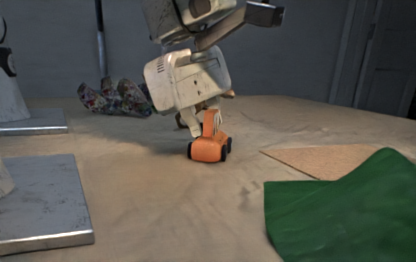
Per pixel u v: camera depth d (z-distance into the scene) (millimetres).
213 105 611
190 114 538
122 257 301
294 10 1883
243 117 989
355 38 1999
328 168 547
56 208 354
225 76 611
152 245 321
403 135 815
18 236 299
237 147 668
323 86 2155
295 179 504
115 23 1658
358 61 2074
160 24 497
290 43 1963
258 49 1924
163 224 361
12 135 704
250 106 1203
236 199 429
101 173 506
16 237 298
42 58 1635
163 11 486
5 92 743
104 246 318
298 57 2016
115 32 1676
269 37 1911
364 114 1102
